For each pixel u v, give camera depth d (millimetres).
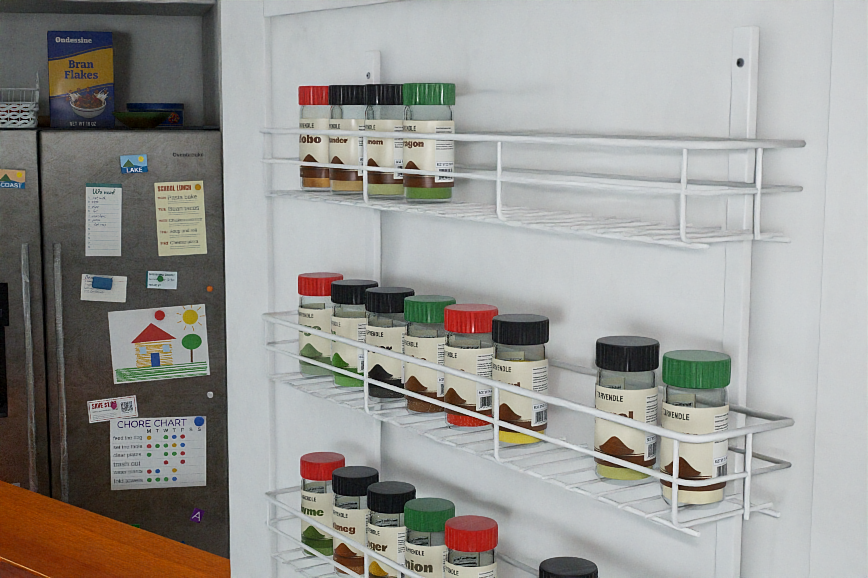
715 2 971
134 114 4026
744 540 985
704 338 1005
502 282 1211
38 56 4497
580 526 1143
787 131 924
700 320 1007
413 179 1159
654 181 1005
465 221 1252
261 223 1585
